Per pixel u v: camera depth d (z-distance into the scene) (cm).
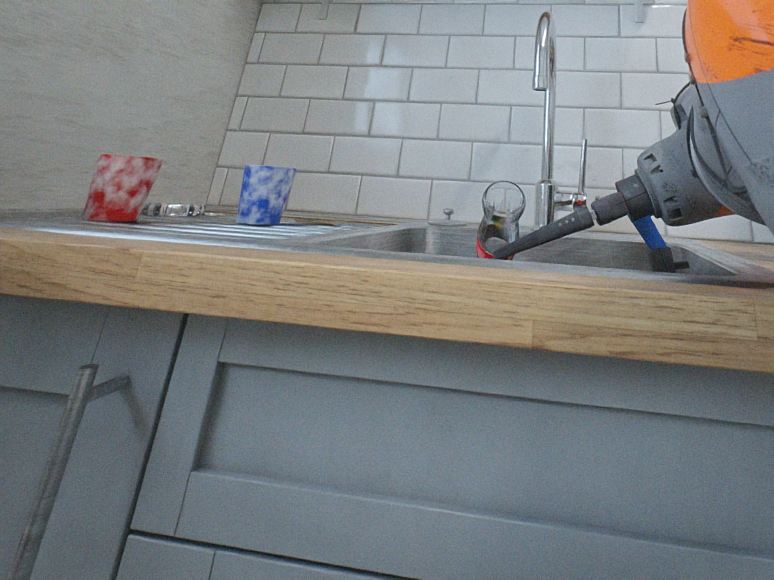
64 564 34.2
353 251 41.6
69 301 41.2
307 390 37.2
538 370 35.2
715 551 30.4
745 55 23.0
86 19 77.2
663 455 33.0
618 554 30.8
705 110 27.8
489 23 108.5
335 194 98.2
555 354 35.4
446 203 94.8
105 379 38.5
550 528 31.7
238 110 108.0
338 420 36.2
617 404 33.8
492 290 34.0
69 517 35.3
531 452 34.0
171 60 92.9
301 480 35.0
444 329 33.4
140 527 34.5
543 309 33.2
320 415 36.4
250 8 114.5
